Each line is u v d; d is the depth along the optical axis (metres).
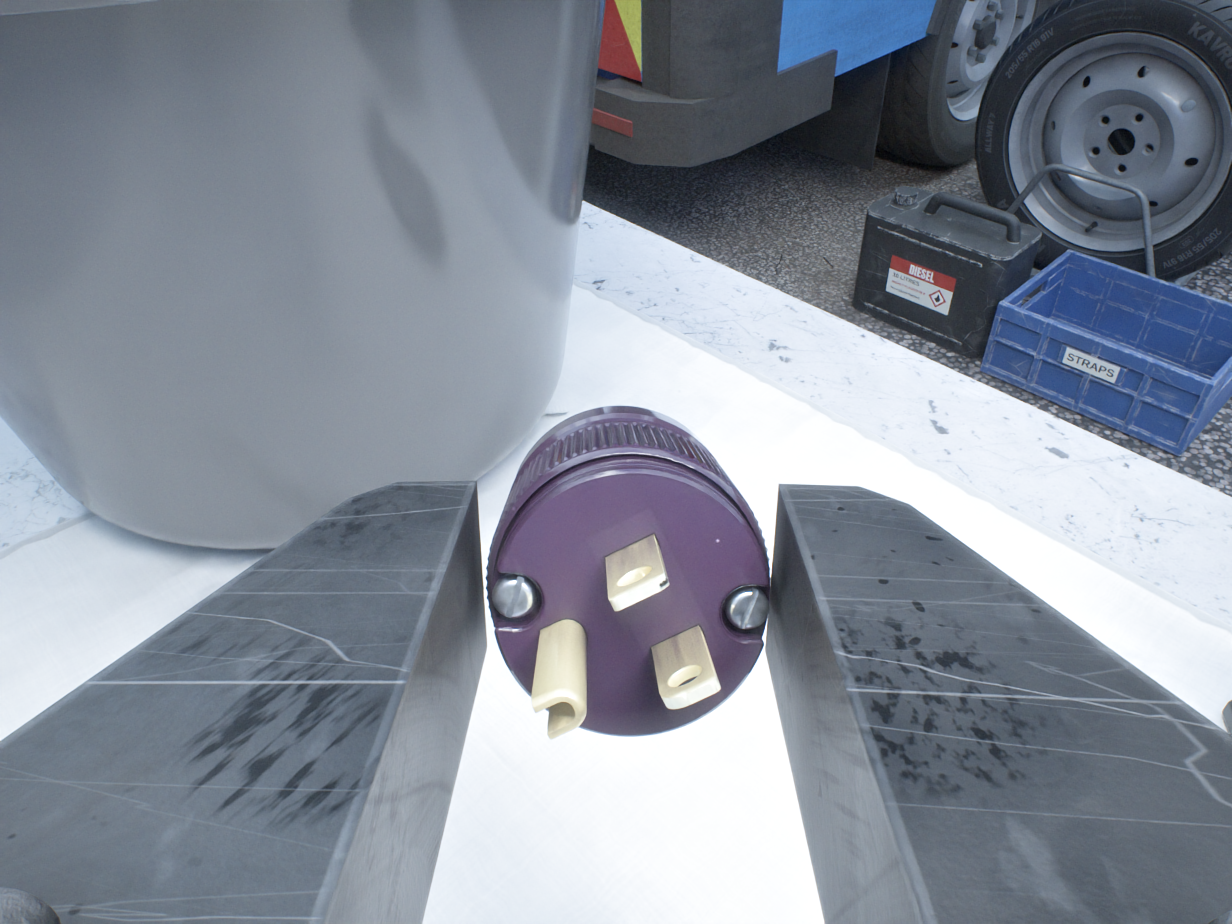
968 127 2.631
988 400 0.469
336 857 0.064
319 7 0.236
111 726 0.077
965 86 2.551
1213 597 0.370
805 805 0.099
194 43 0.230
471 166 0.298
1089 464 0.431
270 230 0.272
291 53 0.241
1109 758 0.074
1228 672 0.343
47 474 0.444
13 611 0.379
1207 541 0.393
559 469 0.119
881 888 0.069
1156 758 0.074
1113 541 0.395
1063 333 1.780
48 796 0.070
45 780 0.071
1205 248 1.903
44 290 0.277
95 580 0.391
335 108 0.256
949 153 2.589
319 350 0.309
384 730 0.076
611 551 0.113
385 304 0.309
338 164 0.267
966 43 2.438
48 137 0.239
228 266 0.276
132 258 0.269
